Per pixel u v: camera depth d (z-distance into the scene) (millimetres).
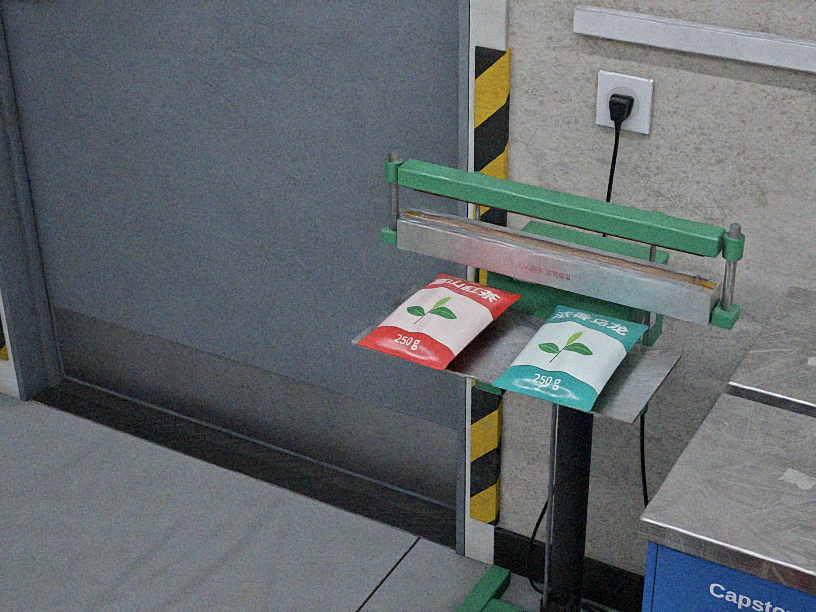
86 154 2792
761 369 1771
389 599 2523
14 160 2858
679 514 1524
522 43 2088
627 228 1803
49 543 2671
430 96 2323
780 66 1889
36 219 2956
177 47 2549
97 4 2598
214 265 2753
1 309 2982
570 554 2265
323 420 2796
